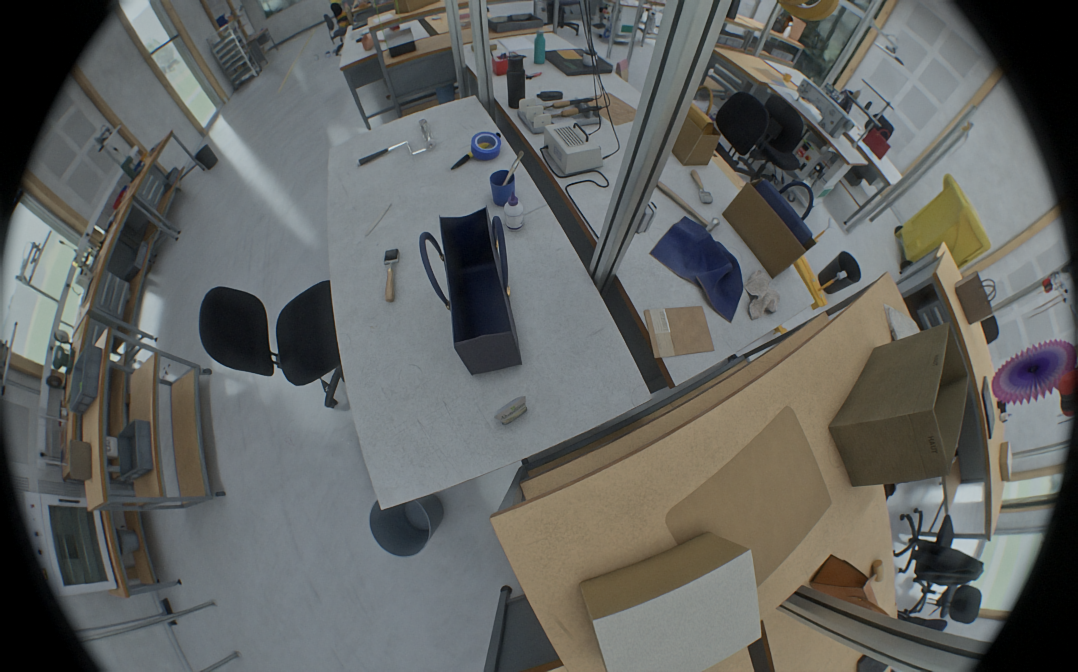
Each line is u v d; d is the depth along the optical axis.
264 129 2.514
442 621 1.169
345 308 0.858
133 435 0.811
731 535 0.390
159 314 1.669
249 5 2.760
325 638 1.053
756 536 0.386
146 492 0.734
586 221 0.957
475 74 1.318
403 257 0.914
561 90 1.252
